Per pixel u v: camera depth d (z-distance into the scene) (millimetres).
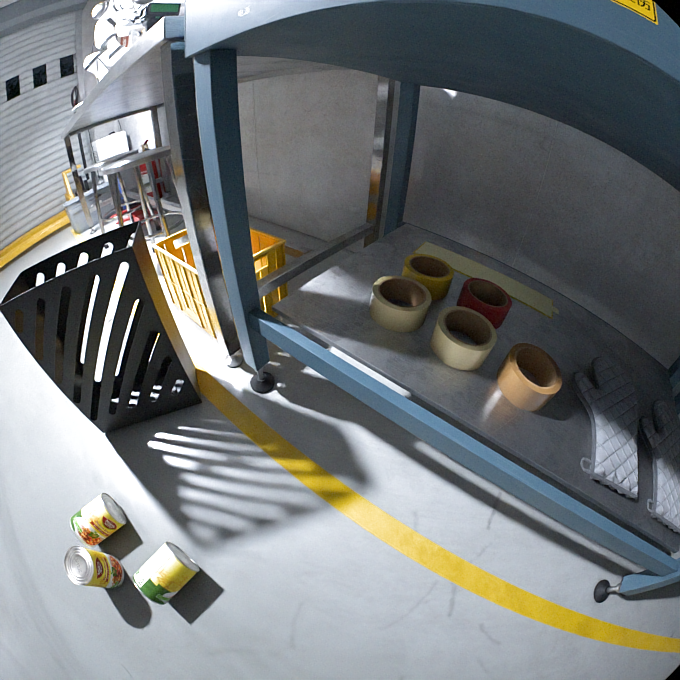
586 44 50
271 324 484
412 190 832
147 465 524
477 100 520
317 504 500
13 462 443
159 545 410
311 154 974
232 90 255
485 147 599
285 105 882
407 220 913
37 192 1527
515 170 584
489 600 340
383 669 269
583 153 420
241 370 718
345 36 186
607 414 311
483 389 386
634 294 499
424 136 689
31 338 330
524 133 501
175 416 616
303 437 599
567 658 183
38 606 217
